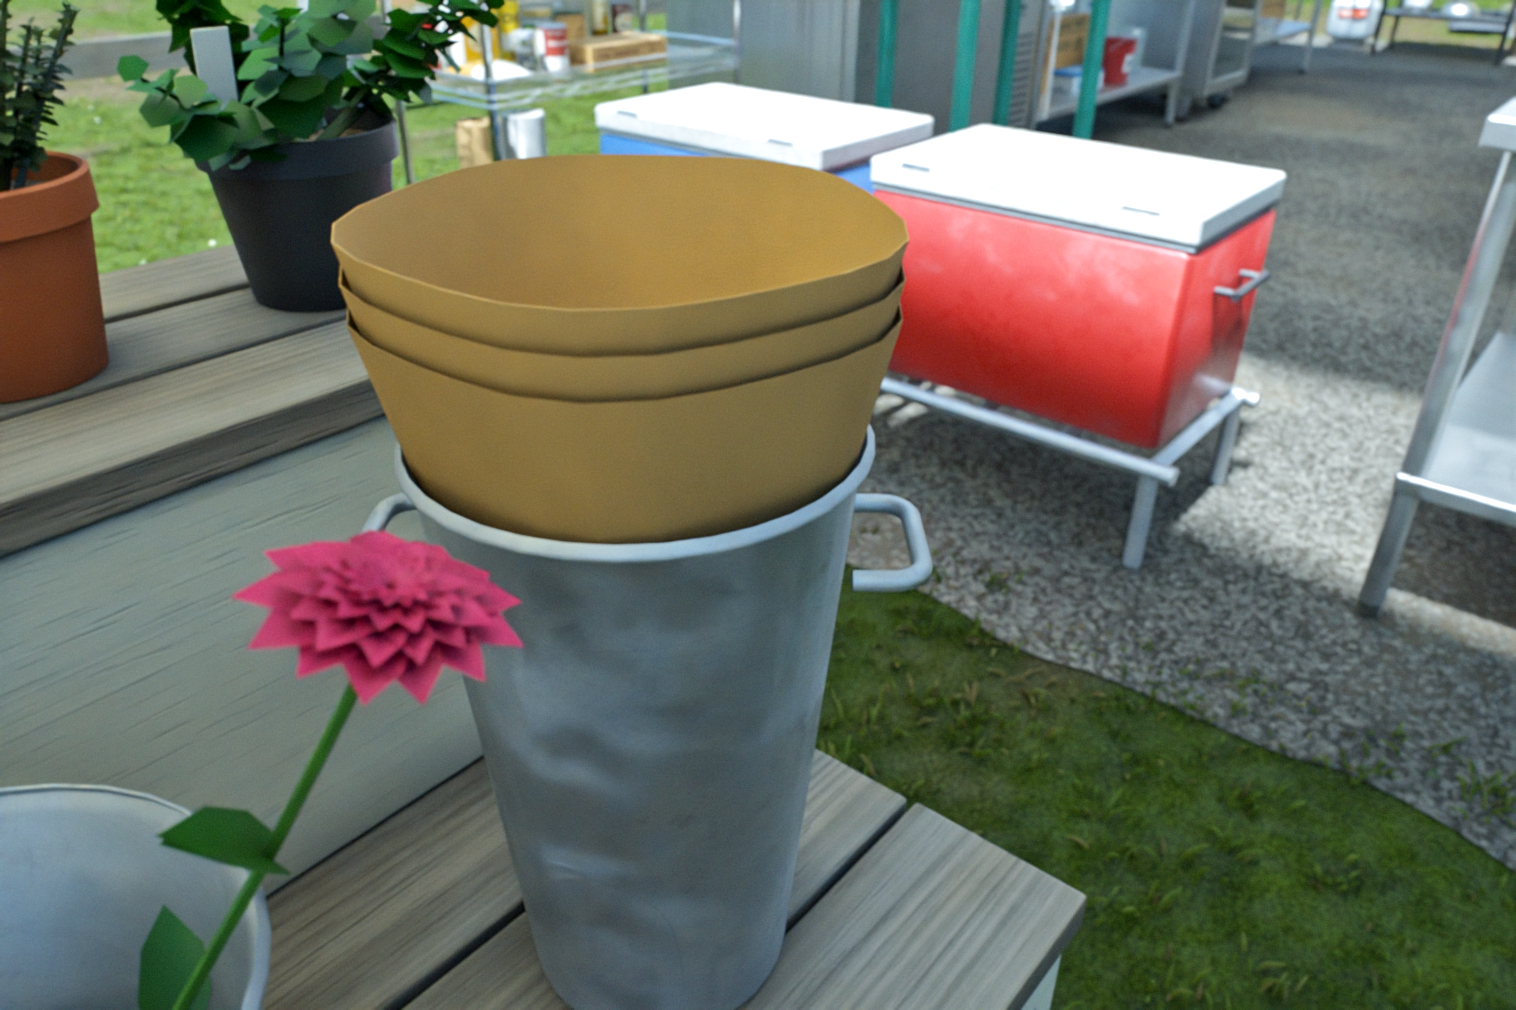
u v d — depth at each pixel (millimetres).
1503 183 1482
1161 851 1385
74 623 455
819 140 2113
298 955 552
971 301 1981
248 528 502
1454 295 3229
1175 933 1278
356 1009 526
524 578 369
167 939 317
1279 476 2244
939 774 1497
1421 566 1959
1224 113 5626
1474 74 6846
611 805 424
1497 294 3242
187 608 492
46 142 4681
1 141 463
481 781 658
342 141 548
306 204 556
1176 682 1669
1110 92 4667
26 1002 381
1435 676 1690
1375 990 1215
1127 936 1274
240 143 506
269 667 535
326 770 582
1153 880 1345
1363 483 2223
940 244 1978
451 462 362
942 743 1551
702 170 469
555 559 354
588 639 377
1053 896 589
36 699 453
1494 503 1632
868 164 2206
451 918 572
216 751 527
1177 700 1633
